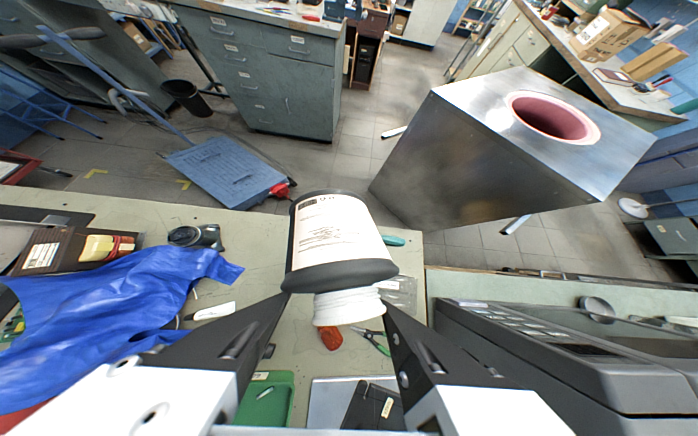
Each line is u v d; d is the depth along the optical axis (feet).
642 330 1.023
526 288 1.456
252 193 3.432
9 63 3.401
